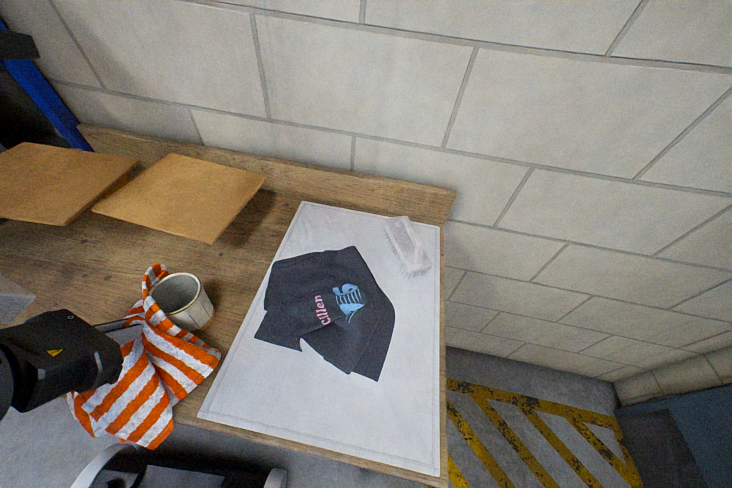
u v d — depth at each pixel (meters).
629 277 0.816
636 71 0.472
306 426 0.436
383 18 0.477
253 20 0.515
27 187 0.533
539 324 1.086
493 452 1.114
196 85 0.627
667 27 0.431
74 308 0.530
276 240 0.674
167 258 0.617
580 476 1.093
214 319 0.536
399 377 0.494
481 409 1.207
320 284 0.593
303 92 0.595
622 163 0.583
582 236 0.738
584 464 1.119
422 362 0.514
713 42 0.436
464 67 0.508
